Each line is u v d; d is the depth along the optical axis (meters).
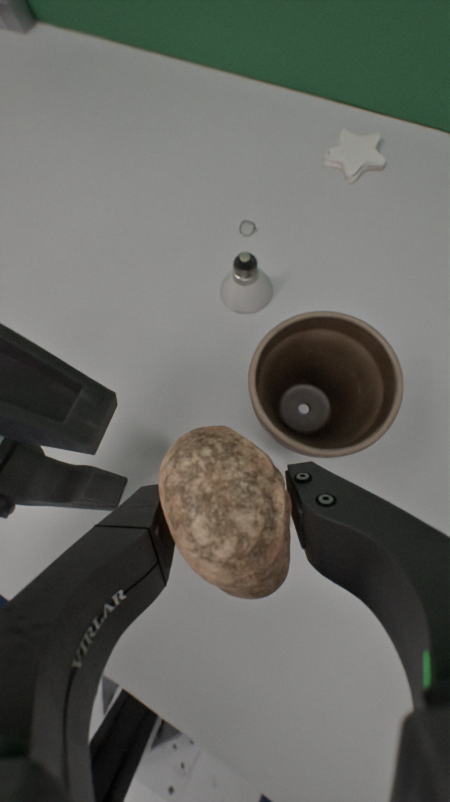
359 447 0.200
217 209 0.384
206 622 0.269
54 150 0.434
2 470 0.159
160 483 0.078
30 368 0.082
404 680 0.247
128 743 0.340
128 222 0.390
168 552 0.085
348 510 0.071
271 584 0.087
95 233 0.390
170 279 0.363
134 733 0.364
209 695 0.255
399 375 0.211
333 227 0.364
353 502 0.074
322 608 0.264
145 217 0.390
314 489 0.081
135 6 0.430
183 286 0.359
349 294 0.339
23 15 0.499
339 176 0.382
